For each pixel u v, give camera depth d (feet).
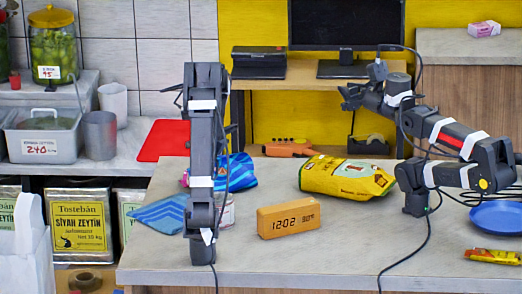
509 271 10.066
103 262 16.002
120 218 15.762
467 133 10.271
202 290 10.941
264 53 15.284
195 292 10.954
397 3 15.062
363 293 10.827
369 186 11.036
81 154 15.436
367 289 10.107
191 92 10.203
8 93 15.653
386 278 10.055
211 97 10.178
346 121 16.273
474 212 10.866
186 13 15.883
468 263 10.188
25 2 15.999
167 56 16.121
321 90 15.121
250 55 15.301
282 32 15.886
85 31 16.081
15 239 10.980
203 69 10.310
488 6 15.554
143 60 16.167
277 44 15.951
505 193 11.239
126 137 15.858
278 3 15.747
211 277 10.178
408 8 15.641
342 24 15.214
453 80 14.972
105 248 15.920
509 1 15.510
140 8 15.907
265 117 16.340
